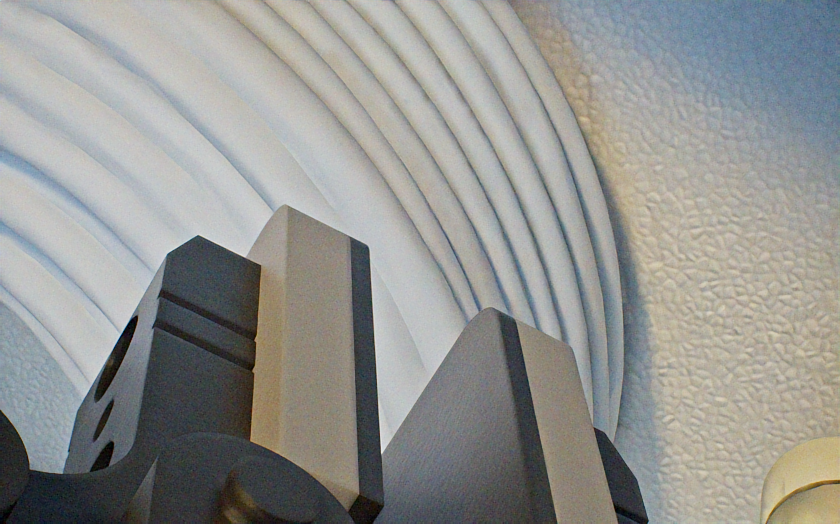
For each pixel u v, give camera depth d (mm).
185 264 124
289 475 95
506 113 219
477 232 211
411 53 211
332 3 206
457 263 203
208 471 94
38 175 203
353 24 206
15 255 210
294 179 193
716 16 229
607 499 118
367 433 108
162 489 90
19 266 210
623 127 239
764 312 244
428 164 205
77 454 119
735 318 246
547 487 115
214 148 196
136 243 199
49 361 288
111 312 205
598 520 115
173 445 94
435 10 216
